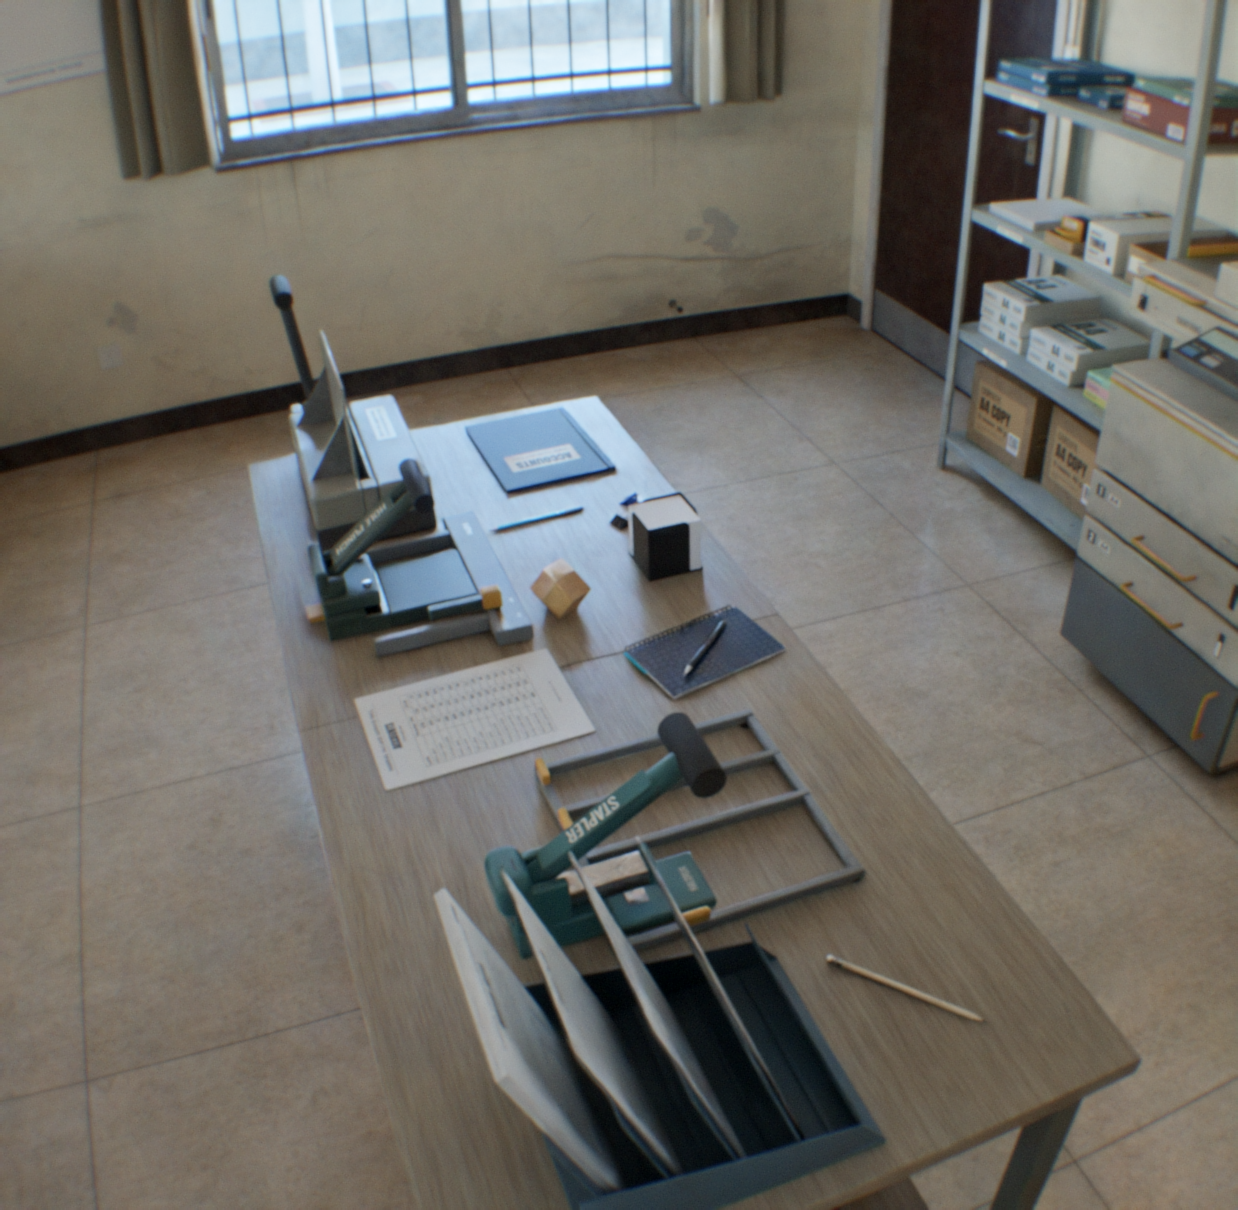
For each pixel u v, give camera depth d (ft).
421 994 4.114
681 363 14.999
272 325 13.421
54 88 10.873
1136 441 8.286
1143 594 8.631
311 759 5.134
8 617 10.493
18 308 12.034
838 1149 3.534
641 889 4.447
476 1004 2.946
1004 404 11.593
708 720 5.256
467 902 4.471
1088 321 10.947
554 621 5.982
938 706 9.373
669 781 4.088
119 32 10.642
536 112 13.367
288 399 13.999
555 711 5.388
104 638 10.196
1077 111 9.110
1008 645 10.033
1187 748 8.538
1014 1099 3.743
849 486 12.316
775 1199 3.475
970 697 9.462
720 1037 3.951
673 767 4.078
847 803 4.906
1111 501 8.723
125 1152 6.110
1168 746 8.945
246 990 7.103
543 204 13.889
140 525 11.846
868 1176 3.532
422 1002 4.086
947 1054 3.898
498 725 5.309
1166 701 8.656
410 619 5.945
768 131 14.424
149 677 9.723
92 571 11.129
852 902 4.466
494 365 14.836
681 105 13.854
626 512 6.870
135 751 8.943
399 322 14.038
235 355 13.440
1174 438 7.900
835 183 15.200
